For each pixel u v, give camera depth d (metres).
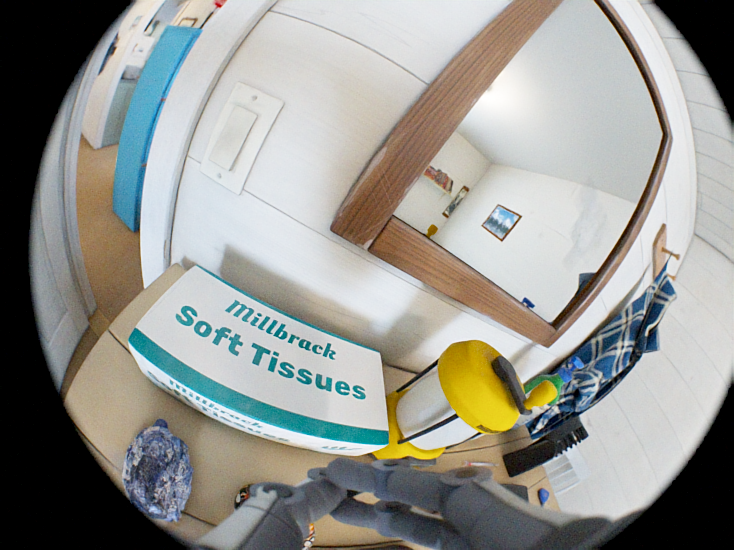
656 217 0.284
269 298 0.267
